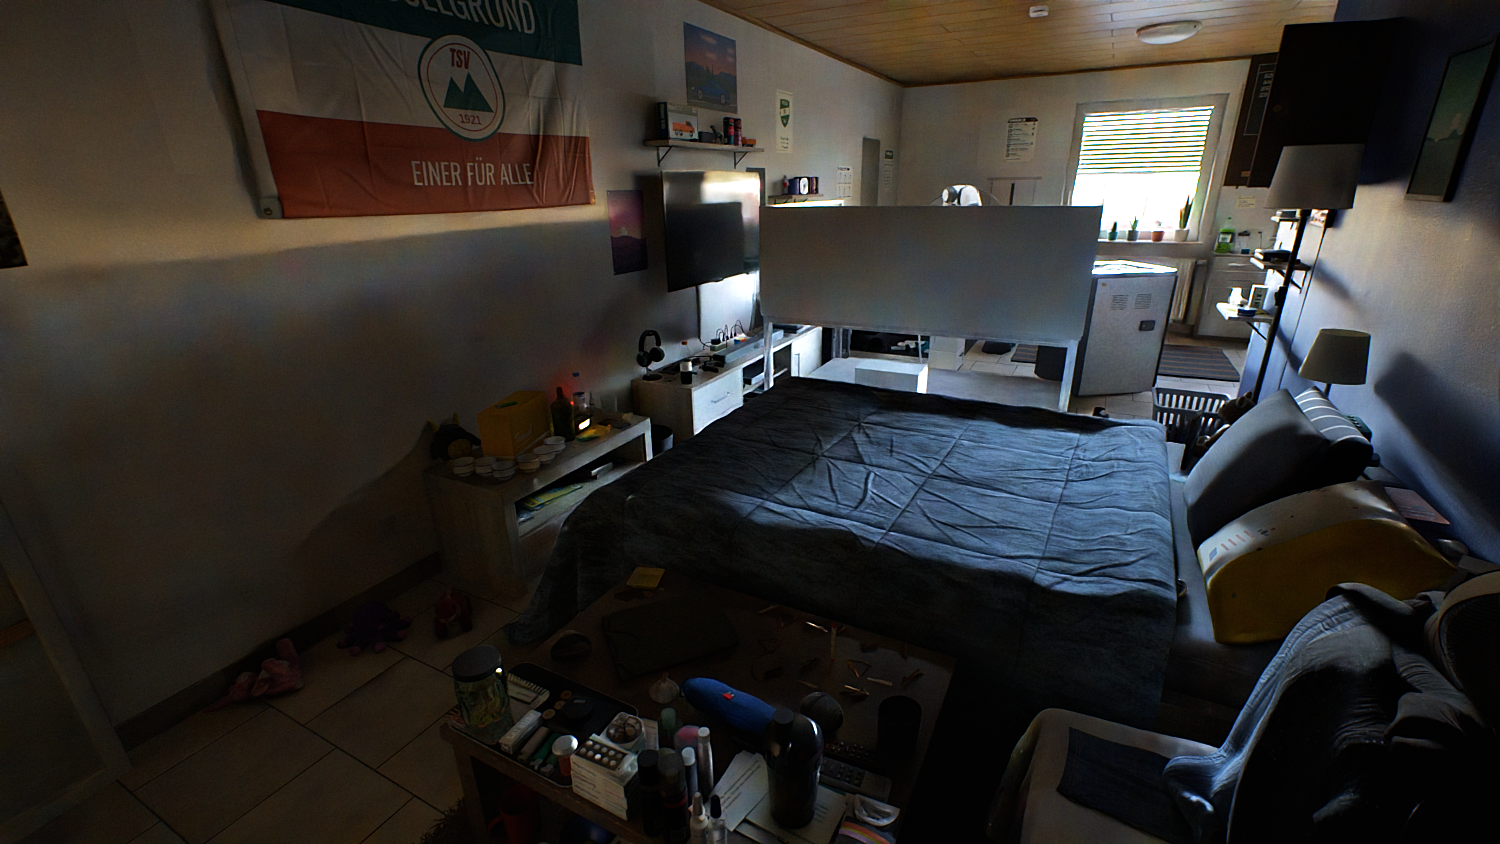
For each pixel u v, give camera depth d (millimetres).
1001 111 6782
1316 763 842
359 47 2103
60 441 1630
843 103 5733
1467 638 797
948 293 3243
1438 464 1587
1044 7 3959
